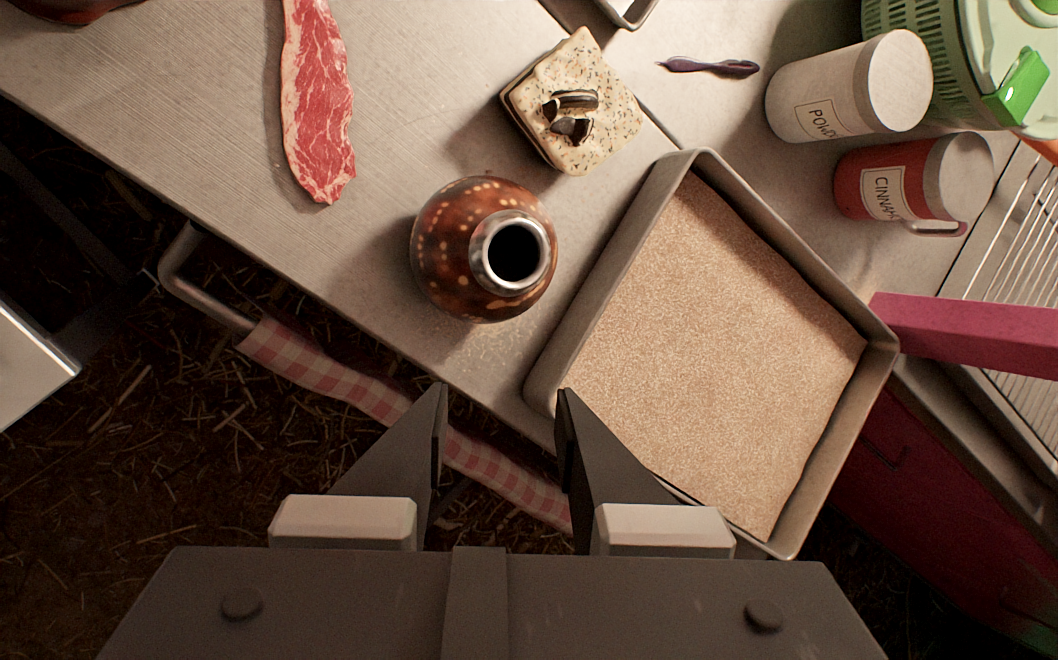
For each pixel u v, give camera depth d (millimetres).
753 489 581
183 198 376
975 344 553
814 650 99
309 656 93
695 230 520
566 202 484
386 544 122
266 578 106
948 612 2404
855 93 476
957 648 2457
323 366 460
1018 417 774
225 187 385
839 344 607
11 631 1145
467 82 441
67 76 347
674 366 526
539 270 379
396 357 1389
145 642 93
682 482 544
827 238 607
